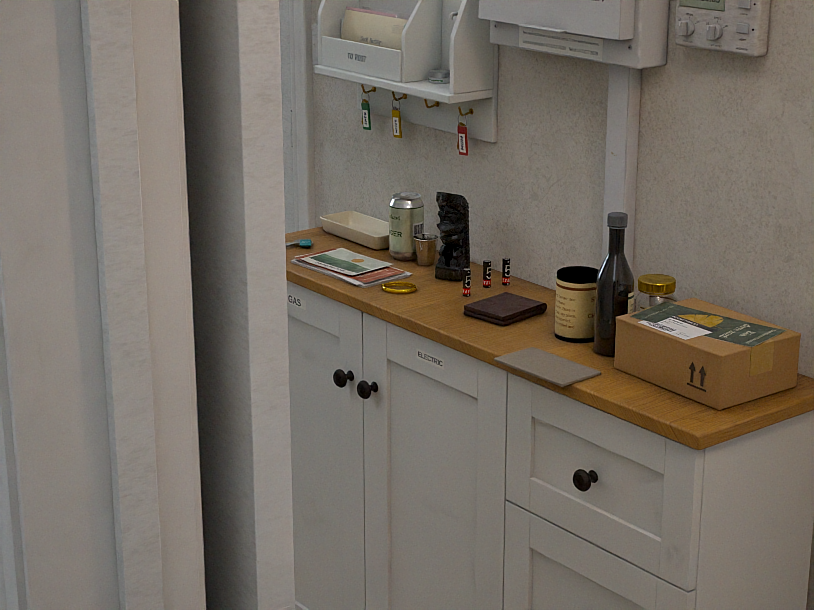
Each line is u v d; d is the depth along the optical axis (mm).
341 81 3197
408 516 2783
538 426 2446
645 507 2286
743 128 2380
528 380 2433
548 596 2508
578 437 2375
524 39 2634
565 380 2337
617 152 2565
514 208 2841
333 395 2905
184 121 1225
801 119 2290
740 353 2228
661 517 2263
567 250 2749
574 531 2413
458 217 2805
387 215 3159
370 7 3050
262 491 1242
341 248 3008
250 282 1186
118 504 1150
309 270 2908
